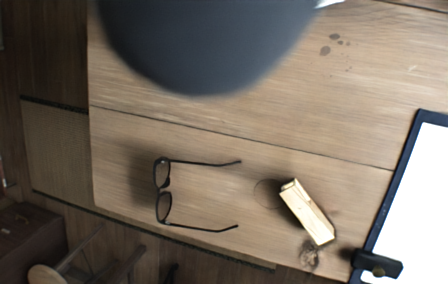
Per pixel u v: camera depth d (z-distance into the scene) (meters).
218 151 0.545
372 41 0.415
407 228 0.479
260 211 0.558
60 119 1.588
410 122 0.433
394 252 0.499
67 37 1.417
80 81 1.473
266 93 0.486
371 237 0.505
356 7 0.408
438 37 0.387
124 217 1.667
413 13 0.387
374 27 0.409
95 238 1.813
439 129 0.419
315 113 0.472
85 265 1.938
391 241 0.495
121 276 1.464
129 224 1.672
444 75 0.399
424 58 0.401
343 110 0.458
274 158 0.517
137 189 0.631
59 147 1.656
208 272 1.614
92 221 1.770
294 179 0.508
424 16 0.384
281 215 0.547
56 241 1.809
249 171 0.539
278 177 0.525
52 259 1.797
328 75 0.449
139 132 0.584
